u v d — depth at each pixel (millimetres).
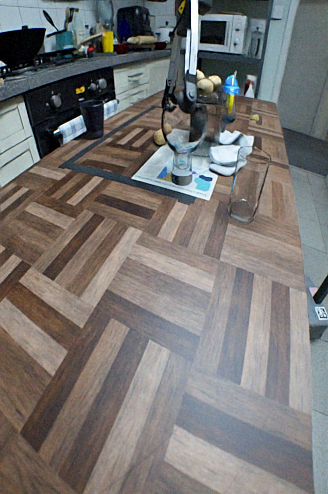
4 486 150
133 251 348
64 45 1142
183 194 458
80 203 444
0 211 436
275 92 1871
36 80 672
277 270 316
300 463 160
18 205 449
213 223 393
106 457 172
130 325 263
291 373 216
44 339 248
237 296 288
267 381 213
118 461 170
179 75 1995
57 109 803
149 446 179
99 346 245
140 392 212
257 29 1545
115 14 1635
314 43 2390
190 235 372
